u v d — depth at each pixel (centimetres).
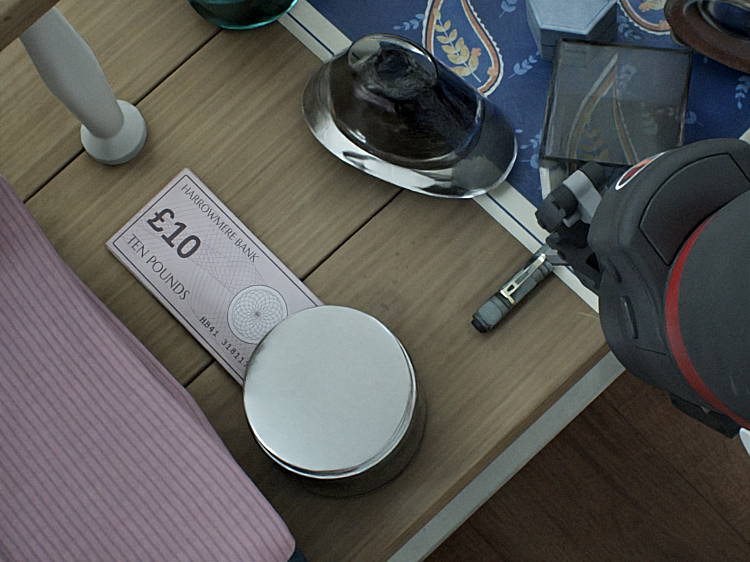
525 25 107.8
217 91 109.3
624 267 63.2
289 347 95.6
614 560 173.7
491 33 108.0
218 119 108.6
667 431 177.1
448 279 103.3
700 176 61.6
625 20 107.0
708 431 176.5
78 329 93.8
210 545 89.6
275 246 105.4
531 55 107.1
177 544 89.8
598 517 175.3
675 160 61.7
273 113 108.3
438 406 100.9
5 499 91.5
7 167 109.6
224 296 104.4
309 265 104.8
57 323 94.0
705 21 100.9
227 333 103.6
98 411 92.3
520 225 103.7
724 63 102.3
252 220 106.2
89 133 107.3
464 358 101.6
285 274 104.3
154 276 105.4
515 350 101.4
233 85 109.2
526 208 104.0
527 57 107.1
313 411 94.3
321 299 104.0
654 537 173.9
